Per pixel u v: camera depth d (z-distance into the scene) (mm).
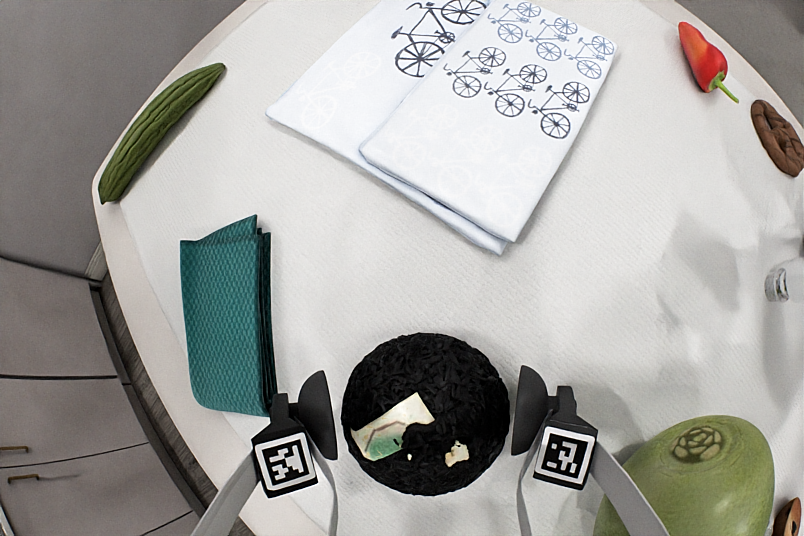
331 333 183
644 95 172
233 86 245
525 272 168
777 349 116
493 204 161
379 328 178
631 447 136
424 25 207
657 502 64
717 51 127
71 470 482
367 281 184
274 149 217
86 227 1008
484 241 166
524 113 169
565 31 173
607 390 146
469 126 176
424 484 118
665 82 170
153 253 227
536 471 92
